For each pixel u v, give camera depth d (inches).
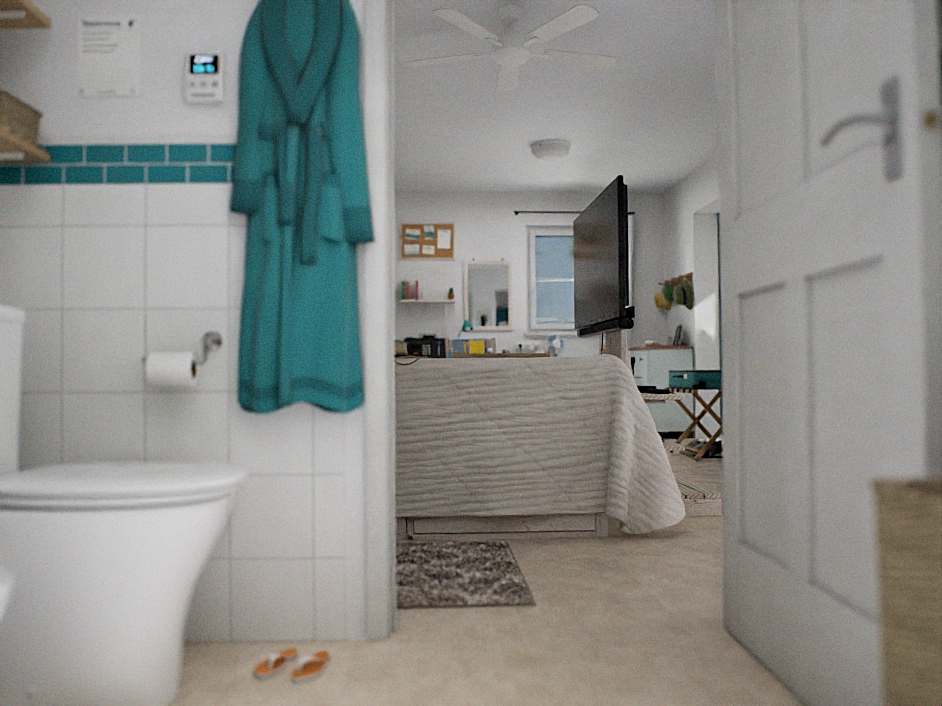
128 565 55.38
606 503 119.99
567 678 64.83
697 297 289.85
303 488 74.55
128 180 74.23
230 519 74.12
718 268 293.98
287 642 73.90
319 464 74.67
